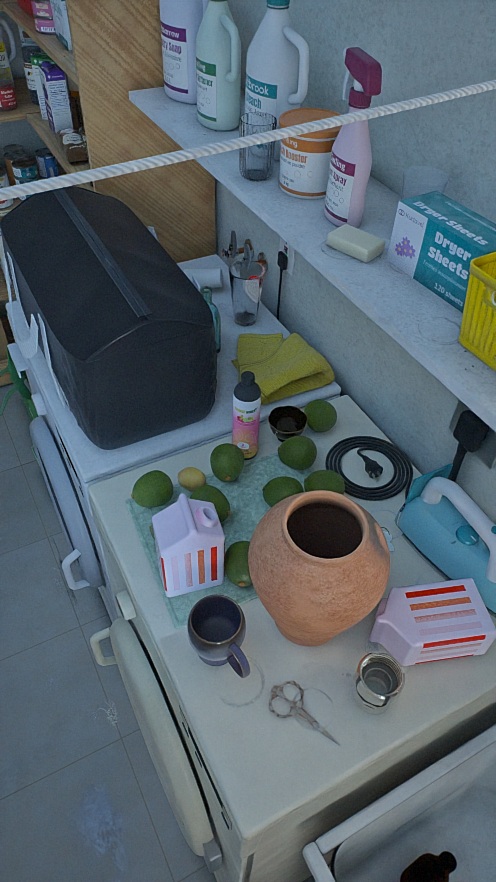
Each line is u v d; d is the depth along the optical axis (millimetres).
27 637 2023
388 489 1233
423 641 936
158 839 1647
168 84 1408
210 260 1823
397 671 911
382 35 1038
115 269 1206
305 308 1568
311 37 1204
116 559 1134
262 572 857
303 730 913
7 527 2319
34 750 1787
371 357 1375
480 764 1110
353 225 1016
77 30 1372
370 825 950
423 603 980
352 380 1478
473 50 891
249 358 1488
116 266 1214
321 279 1456
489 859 1185
